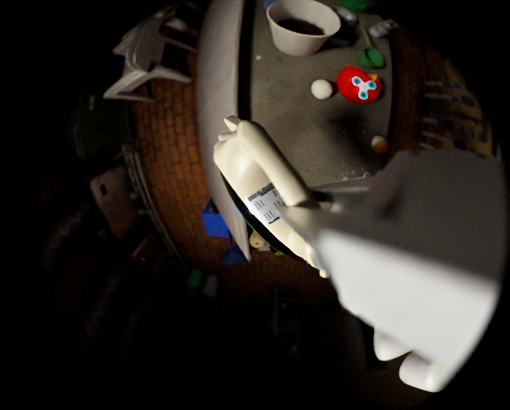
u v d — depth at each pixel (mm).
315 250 56
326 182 538
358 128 395
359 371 1375
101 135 508
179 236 1874
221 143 146
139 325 1380
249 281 2565
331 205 603
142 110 787
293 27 144
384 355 149
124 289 1263
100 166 1030
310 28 147
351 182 94
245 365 4317
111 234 1026
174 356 2495
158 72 390
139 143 1012
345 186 93
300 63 270
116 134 706
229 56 229
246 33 183
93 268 1017
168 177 1310
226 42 204
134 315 1407
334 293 3010
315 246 55
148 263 1588
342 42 170
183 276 2551
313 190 123
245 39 203
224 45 220
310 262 133
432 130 701
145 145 1043
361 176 511
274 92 343
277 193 160
